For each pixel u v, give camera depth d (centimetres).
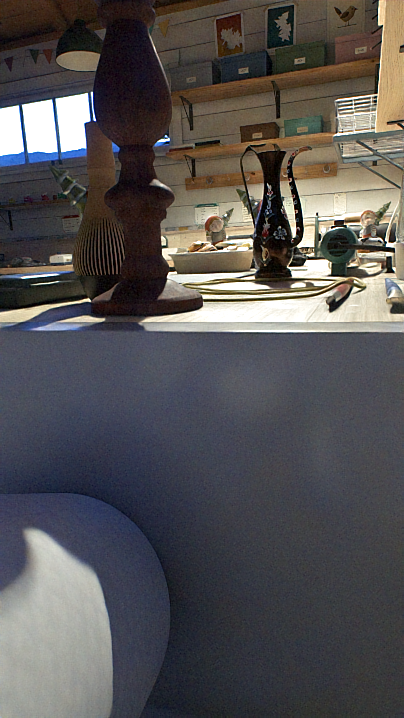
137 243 30.6
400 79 102.5
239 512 23.8
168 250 288.7
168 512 25.1
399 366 20.0
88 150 37.0
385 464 21.0
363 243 105.8
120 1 27.2
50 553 14.3
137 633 17.5
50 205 358.0
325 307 28.7
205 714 27.1
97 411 25.2
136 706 16.8
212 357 22.5
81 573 15.1
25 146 367.8
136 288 30.2
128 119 28.2
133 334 23.6
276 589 24.0
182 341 22.9
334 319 23.8
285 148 303.2
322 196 302.5
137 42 27.9
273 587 24.0
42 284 39.4
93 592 15.0
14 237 381.8
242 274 67.4
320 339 20.8
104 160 36.9
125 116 28.1
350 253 56.2
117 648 14.9
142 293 29.8
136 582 19.6
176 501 24.8
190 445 23.9
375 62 259.1
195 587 25.6
